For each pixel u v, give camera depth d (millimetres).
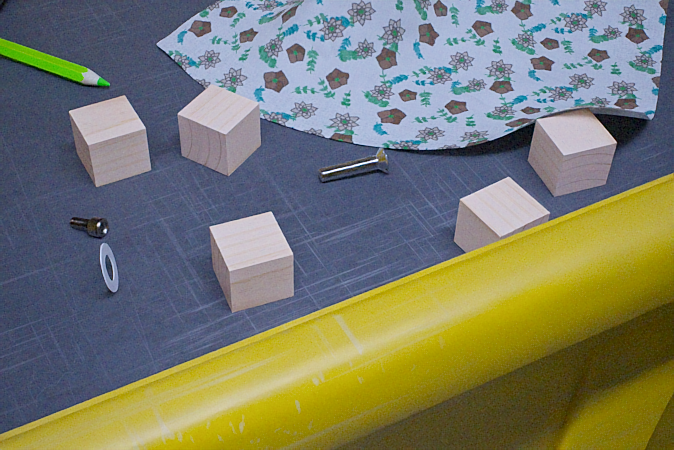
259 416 295
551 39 673
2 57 652
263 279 509
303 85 632
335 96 628
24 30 671
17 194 571
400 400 321
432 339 313
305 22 635
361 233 557
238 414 292
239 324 514
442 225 562
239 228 515
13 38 665
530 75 648
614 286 337
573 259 330
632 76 650
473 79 644
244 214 564
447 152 601
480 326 318
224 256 503
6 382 488
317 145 603
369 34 637
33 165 587
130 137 564
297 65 634
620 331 423
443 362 318
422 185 582
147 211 565
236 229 515
